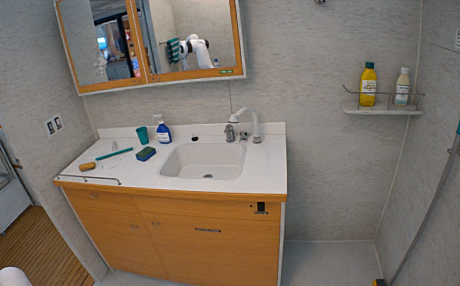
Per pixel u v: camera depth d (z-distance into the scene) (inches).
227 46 39.29
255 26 41.49
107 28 41.41
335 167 52.17
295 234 65.03
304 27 39.67
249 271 47.78
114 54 43.88
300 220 62.04
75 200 48.94
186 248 47.89
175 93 51.53
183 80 44.07
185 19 38.25
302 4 37.72
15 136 38.50
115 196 44.57
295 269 58.35
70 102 52.85
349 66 41.11
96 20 40.91
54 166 48.30
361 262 55.71
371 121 45.15
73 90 53.58
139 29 40.64
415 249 37.20
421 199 37.23
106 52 43.97
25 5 37.02
